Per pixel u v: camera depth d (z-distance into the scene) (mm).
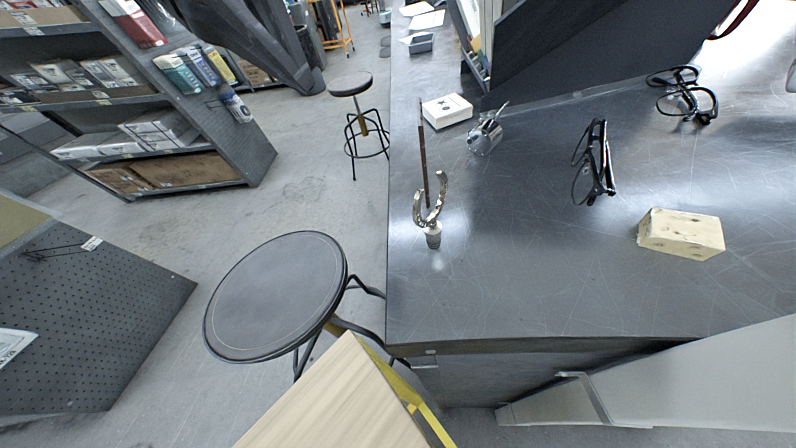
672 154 310
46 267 1079
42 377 1054
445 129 450
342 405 254
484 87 427
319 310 526
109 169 2102
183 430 1096
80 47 1746
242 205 2100
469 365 311
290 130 2986
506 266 246
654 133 340
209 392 1167
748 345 149
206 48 1837
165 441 1086
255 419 1064
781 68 378
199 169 2111
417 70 684
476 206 307
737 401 160
